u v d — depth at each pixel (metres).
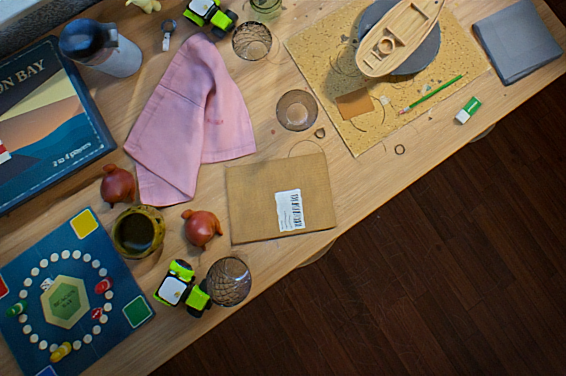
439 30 1.177
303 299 1.730
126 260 1.065
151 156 1.112
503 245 1.789
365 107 1.151
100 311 1.025
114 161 1.113
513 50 1.189
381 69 1.114
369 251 1.773
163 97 1.144
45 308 1.035
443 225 1.800
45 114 1.075
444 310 1.733
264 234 1.080
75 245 1.066
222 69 1.143
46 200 1.090
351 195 1.108
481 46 1.198
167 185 1.100
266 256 1.074
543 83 1.180
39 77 1.094
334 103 1.153
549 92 1.927
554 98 1.922
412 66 1.154
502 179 1.844
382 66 1.116
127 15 1.194
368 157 1.129
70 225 1.075
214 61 1.141
